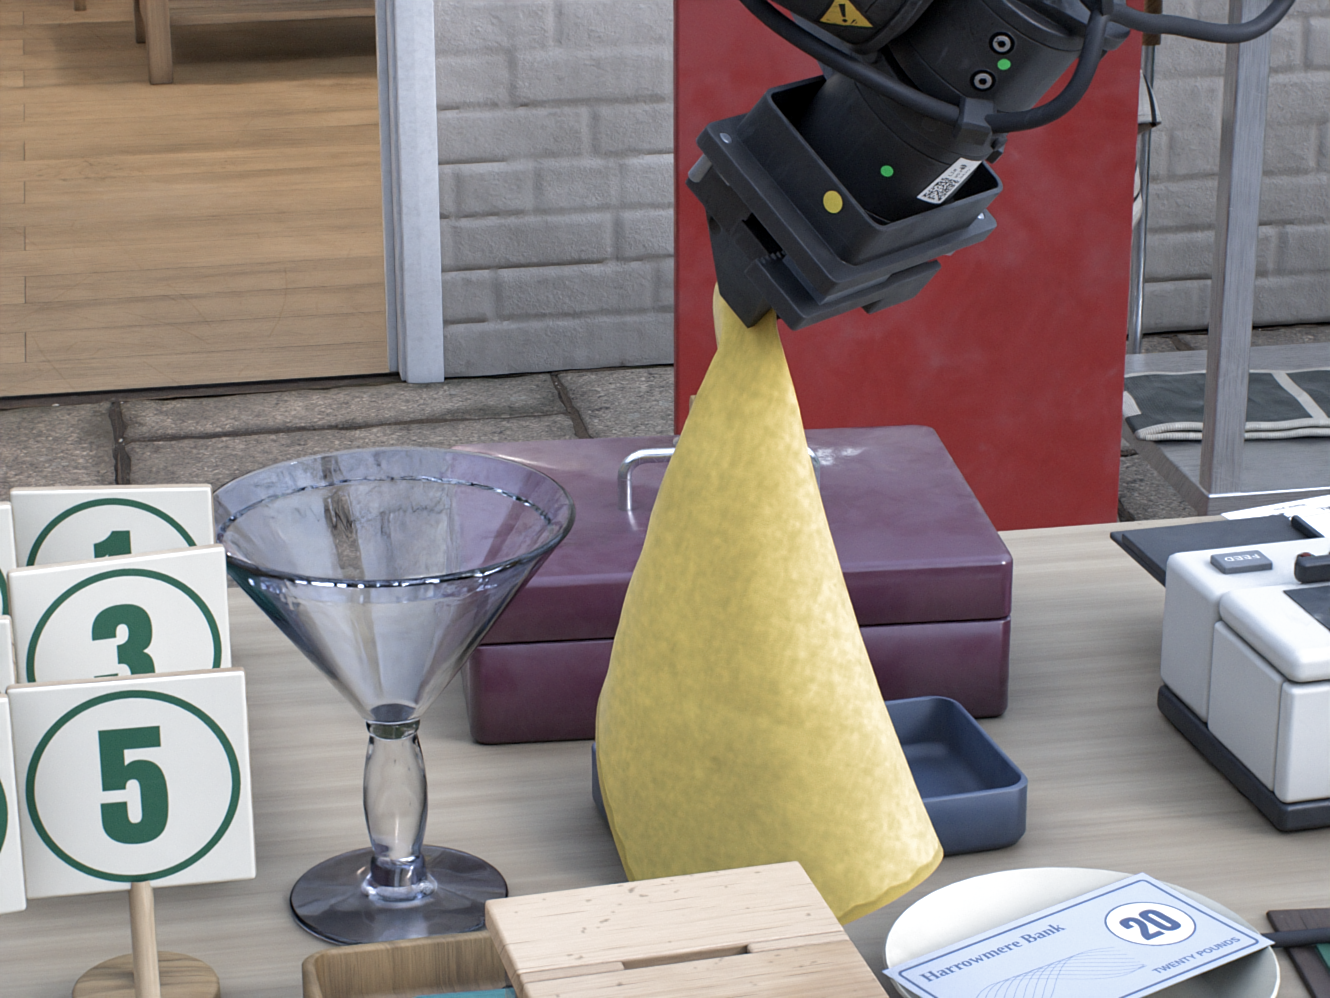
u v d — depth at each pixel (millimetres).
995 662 1431
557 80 4184
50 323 4539
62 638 1023
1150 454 3309
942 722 1395
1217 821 1343
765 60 2939
